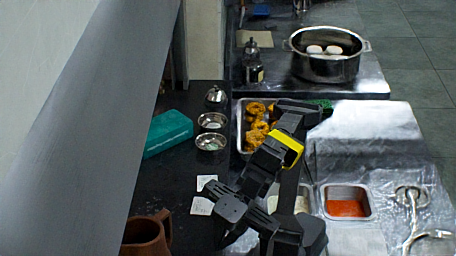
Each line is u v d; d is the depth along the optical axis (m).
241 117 2.241
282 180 1.347
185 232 1.554
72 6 0.285
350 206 1.944
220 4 2.072
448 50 4.720
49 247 0.281
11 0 0.209
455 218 1.810
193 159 1.819
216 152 1.825
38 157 0.288
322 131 2.209
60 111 0.323
